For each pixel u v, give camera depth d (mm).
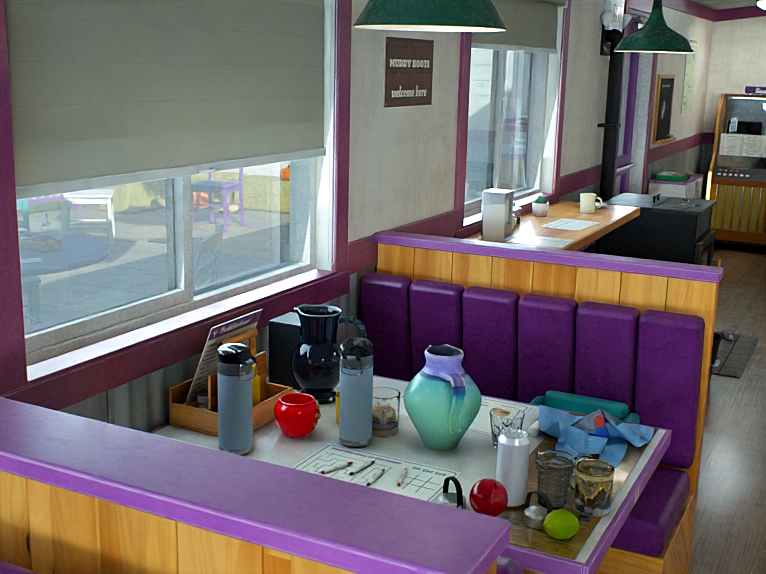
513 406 2628
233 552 1303
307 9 2879
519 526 1939
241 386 2208
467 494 2083
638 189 7319
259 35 2674
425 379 2277
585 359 2980
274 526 1232
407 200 3620
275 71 2764
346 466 2210
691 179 7588
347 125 3103
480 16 2035
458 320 3150
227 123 2588
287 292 2900
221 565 1317
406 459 2259
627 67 9178
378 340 3315
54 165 2058
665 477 2900
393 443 2352
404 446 2336
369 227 3369
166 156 2381
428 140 3724
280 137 2827
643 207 5552
